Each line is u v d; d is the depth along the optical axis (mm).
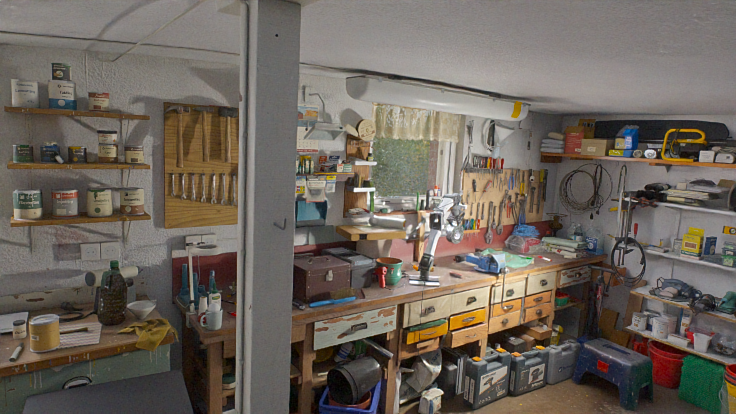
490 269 3431
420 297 2983
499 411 3240
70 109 2130
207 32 1778
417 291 2955
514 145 4233
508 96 3417
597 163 4337
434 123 3712
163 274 2624
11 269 2220
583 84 2566
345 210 3256
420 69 2501
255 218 975
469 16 1216
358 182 3257
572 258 4057
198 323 2294
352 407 2545
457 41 1603
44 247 2283
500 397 3391
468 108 3138
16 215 2083
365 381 2593
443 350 3502
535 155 4432
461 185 3909
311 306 2565
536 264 3786
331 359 3000
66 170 2291
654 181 3946
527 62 1965
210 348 2253
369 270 2952
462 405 3290
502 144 3960
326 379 2751
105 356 1972
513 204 4273
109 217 2249
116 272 2150
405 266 3520
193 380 2724
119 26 1675
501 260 3398
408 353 3025
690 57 1543
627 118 4104
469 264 3675
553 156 4538
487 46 1651
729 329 3558
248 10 953
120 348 1975
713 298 3465
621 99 3065
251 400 1031
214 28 1688
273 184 988
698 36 1248
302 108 2971
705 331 3633
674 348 3823
